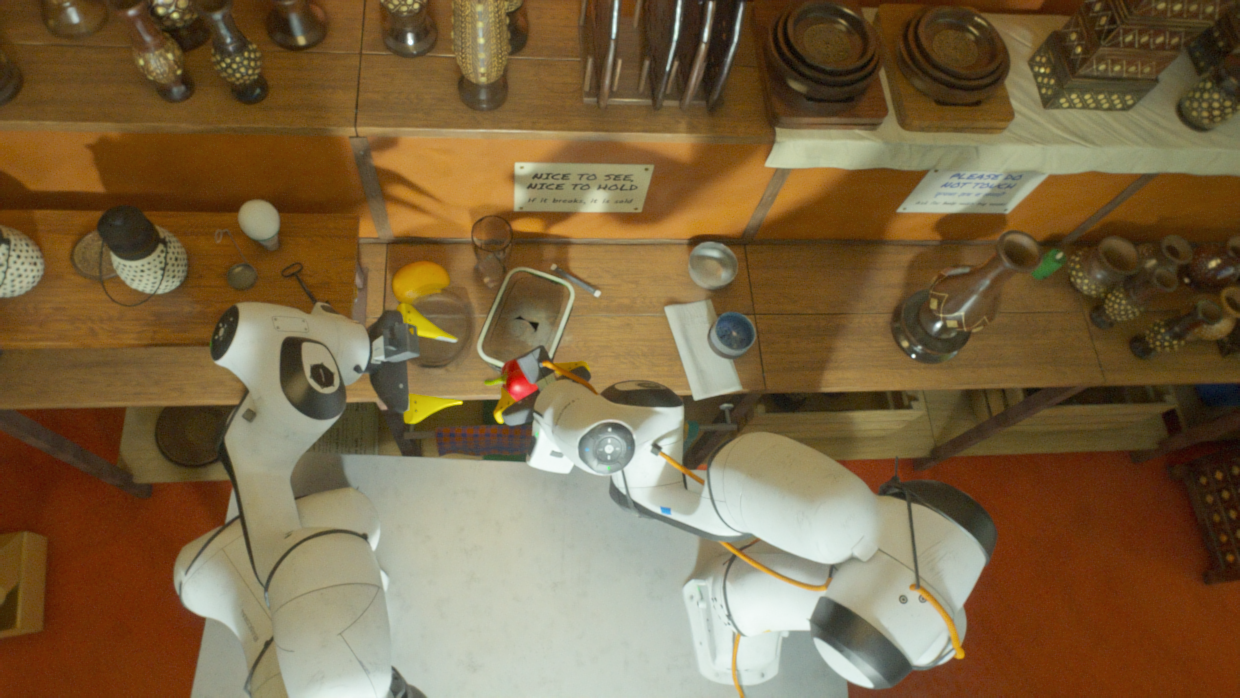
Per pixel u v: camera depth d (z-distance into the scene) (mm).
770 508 786
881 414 2041
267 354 903
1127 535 2343
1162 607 2269
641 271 1585
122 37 1241
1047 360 1612
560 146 1303
